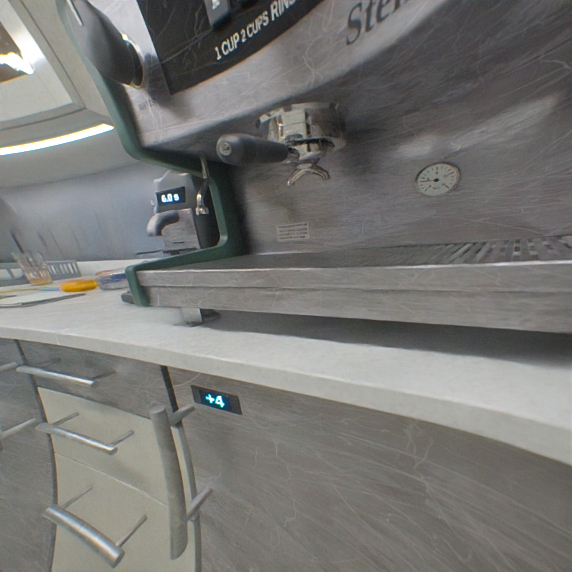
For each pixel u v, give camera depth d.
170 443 0.414
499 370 0.272
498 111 0.405
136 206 1.271
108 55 0.401
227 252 0.620
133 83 0.435
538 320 0.245
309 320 0.464
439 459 0.280
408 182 0.466
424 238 0.479
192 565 0.547
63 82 0.754
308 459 0.362
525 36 0.348
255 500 0.436
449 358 0.301
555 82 0.387
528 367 0.274
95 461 0.662
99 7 0.429
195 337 0.435
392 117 0.444
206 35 0.371
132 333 0.484
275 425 0.372
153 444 0.537
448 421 0.242
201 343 0.408
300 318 0.479
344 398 0.284
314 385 0.296
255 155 0.313
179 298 0.447
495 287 0.247
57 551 0.789
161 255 1.294
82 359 0.570
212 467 0.468
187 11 0.375
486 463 0.261
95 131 0.866
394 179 0.474
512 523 0.269
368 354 0.325
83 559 0.736
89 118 0.817
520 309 0.247
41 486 0.799
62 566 0.781
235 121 0.394
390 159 0.469
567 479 0.240
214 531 0.503
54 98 0.779
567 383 0.251
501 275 0.242
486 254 0.343
